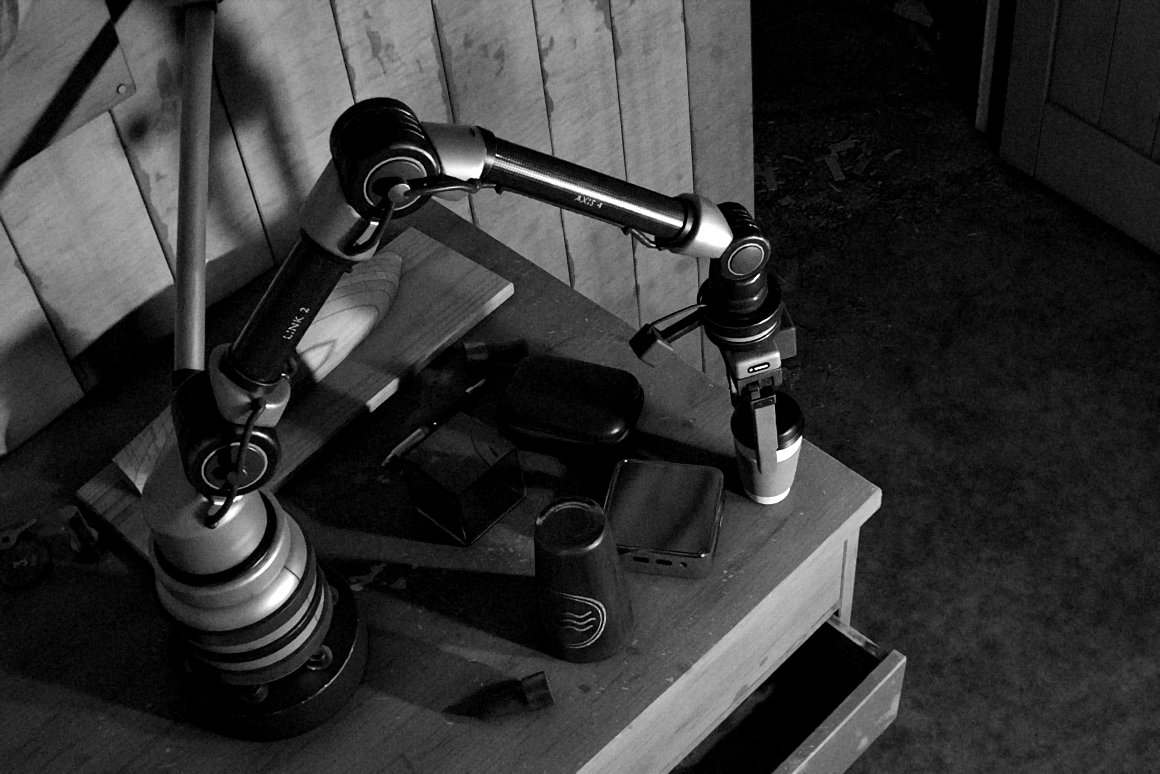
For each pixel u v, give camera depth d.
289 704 1.196
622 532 1.298
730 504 1.350
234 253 1.588
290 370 1.055
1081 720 2.083
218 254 1.571
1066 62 2.638
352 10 1.527
